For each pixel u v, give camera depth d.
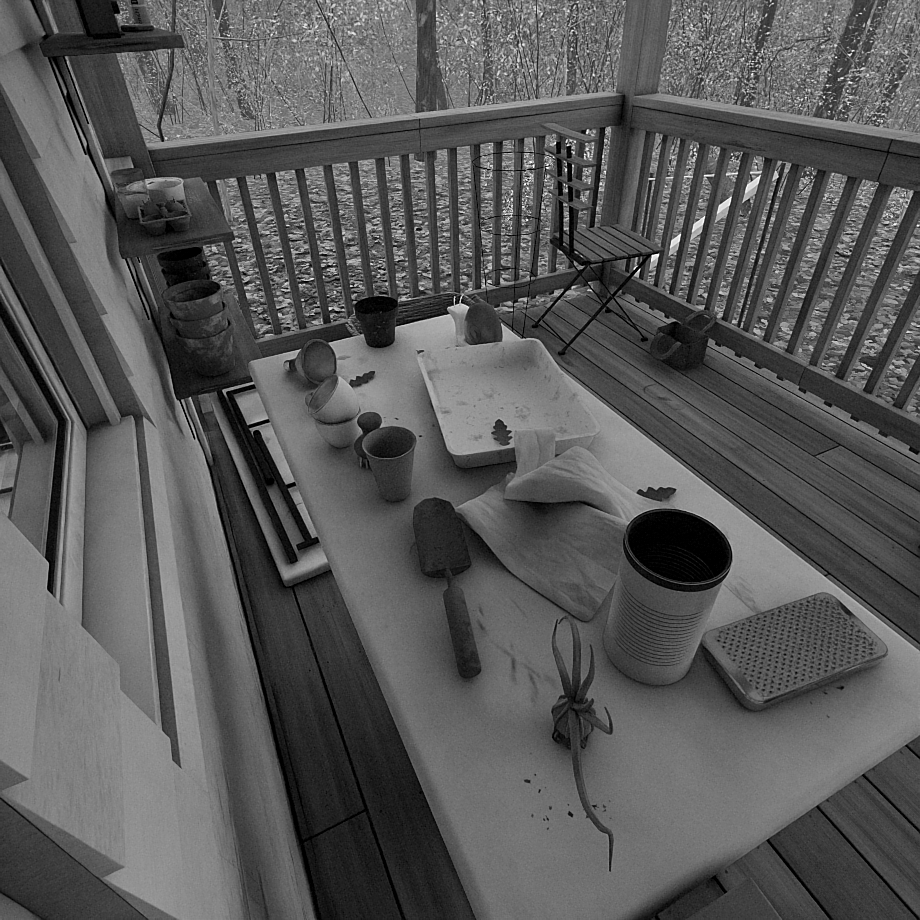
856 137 1.909
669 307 2.894
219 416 2.434
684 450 2.220
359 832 1.243
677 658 0.660
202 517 1.397
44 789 0.296
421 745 0.643
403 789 1.307
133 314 1.379
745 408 2.424
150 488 0.908
